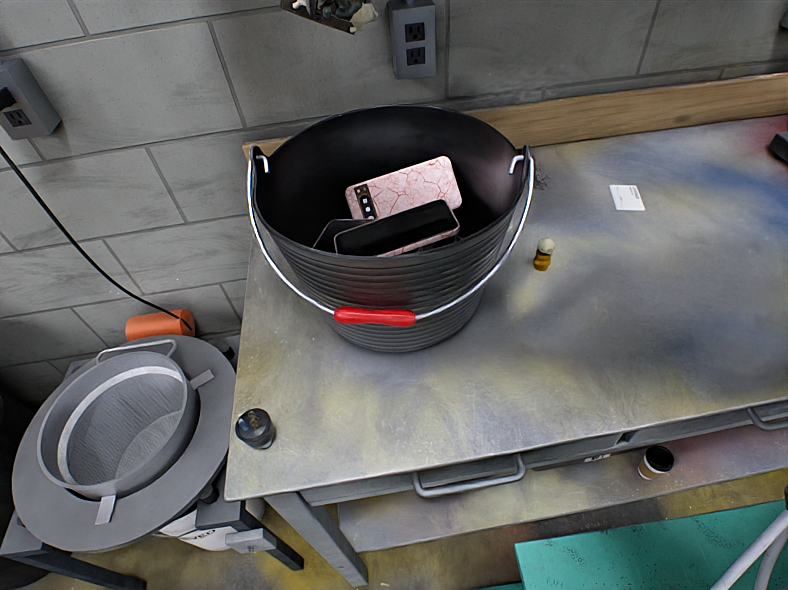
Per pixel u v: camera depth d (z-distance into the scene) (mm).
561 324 645
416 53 759
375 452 540
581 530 1252
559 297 679
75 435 989
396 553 1251
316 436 560
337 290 508
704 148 915
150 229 1012
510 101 910
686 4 810
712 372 575
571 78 890
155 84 785
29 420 1206
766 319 622
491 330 648
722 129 960
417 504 1150
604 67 882
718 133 950
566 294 682
